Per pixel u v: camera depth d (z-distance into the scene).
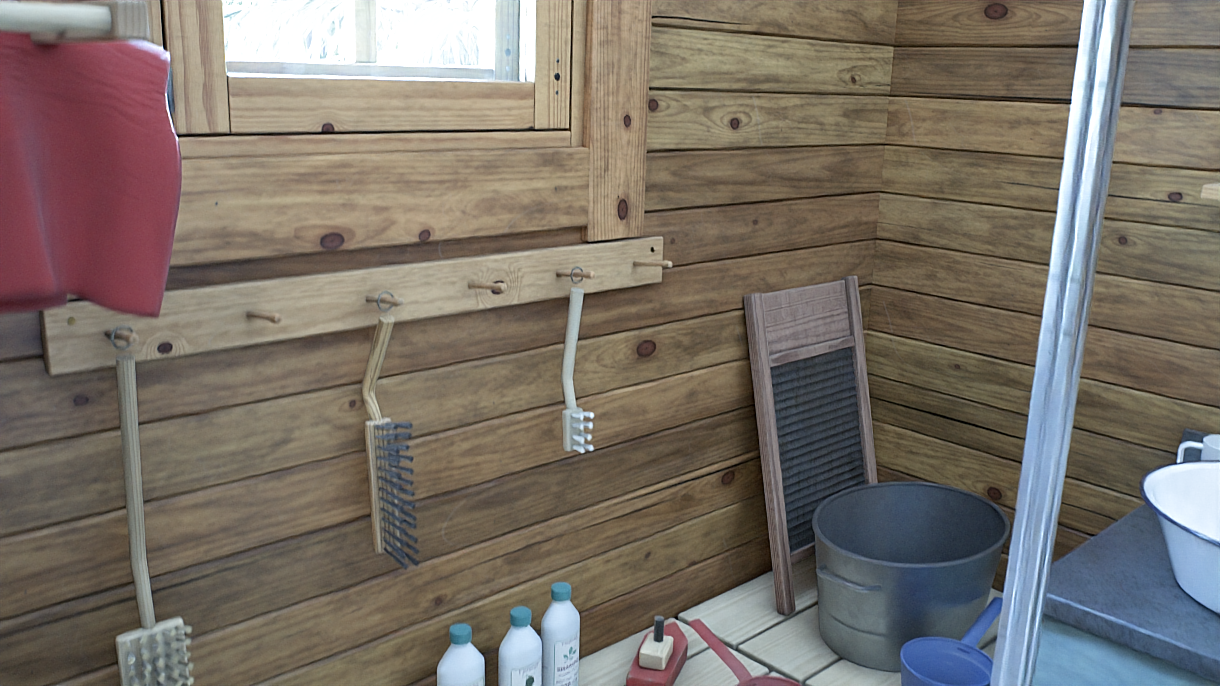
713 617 1.818
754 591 1.916
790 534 1.846
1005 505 1.916
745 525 1.933
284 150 1.169
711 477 1.832
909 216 1.972
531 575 1.578
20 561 1.064
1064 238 0.915
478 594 1.511
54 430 1.061
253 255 1.154
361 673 1.396
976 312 1.900
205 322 1.127
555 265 1.454
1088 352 1.758
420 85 1.271
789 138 1.785
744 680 1.490
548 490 1.565
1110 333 1.726
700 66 1.599
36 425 1.048
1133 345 1.701
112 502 1.118
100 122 0.809
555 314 1.501
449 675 1.394
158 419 1.136
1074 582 1.318
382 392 1.326
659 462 1.727
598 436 1.615
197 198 1.098
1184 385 1.651
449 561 1.461
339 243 1.224
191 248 1.105
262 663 1.287
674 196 1.619
